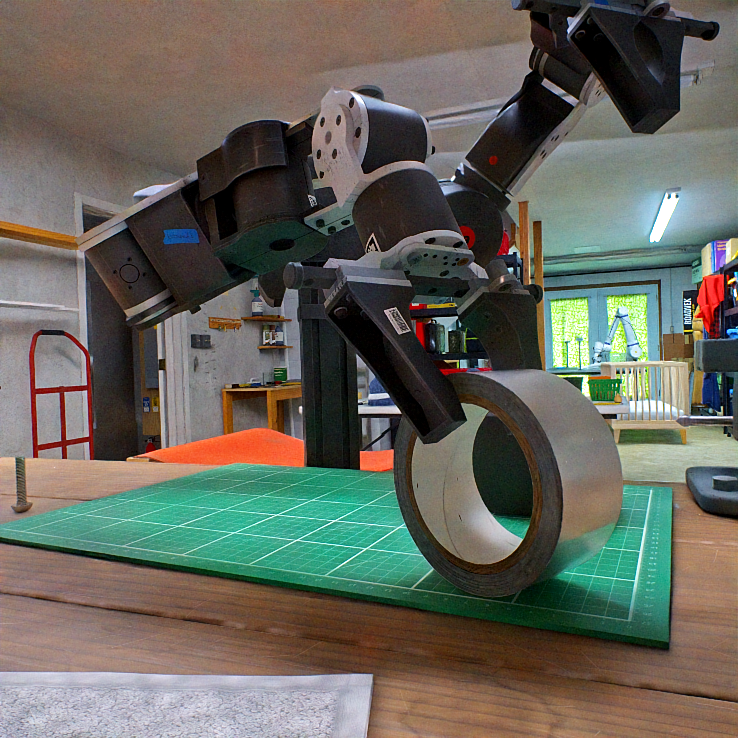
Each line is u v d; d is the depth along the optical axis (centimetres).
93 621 29.1
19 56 287.7
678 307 1007.5
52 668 24.6
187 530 43.0
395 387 31.2
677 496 49.6
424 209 33.9
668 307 1012.8
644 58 44.5
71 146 382.9
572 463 26.5
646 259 941.4
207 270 43.8
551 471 26.1
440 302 37.8
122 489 59.9
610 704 20.8
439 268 35.4
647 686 22.1
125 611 30.6
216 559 36.4
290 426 611.6
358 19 265.9
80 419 383.9
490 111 355.1
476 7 259.7
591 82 64.9
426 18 266.9
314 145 38.9
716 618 27.1
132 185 431.7
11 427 339.5
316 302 69.7
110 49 284.1
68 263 378.5
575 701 21.1
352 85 330.0
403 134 37.3
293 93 337.5
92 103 341.6
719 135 427.6
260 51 290.5
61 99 335.2
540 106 69.2
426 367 29.6
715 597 29.4
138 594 32.3
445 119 364.6
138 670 24.2
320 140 38.3
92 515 48.2
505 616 27.2
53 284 367.8
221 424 523.2
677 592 30.2
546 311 1083.3
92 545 40.1
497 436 44.5
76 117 360.0
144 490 57.2
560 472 25.8
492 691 21.9
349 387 69.5
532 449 26.8
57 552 40.1
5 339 337.5
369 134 35.9
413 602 29.1
